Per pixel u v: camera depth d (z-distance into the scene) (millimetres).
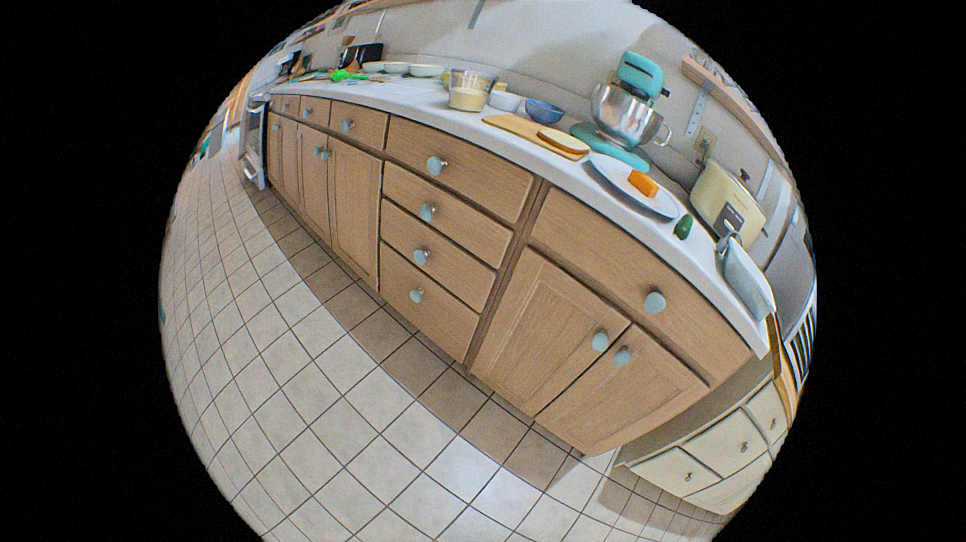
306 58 1374
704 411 682
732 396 566
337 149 857
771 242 627
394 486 830
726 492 624
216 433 607
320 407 931
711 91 442
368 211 930
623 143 622
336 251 1257
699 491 737
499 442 1041
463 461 960
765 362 461
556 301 686
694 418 717
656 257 480
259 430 756
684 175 785
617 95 501
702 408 707
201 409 616
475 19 800
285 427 820
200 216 1275
